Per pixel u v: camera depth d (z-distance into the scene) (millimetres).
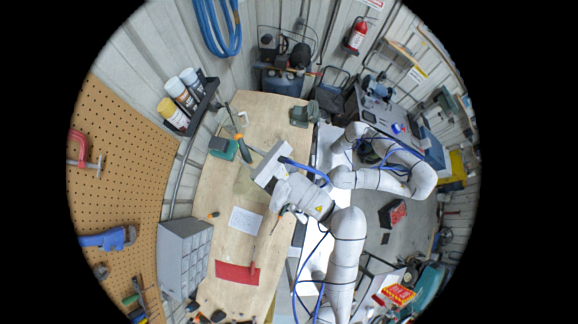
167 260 327
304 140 771
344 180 366
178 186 505
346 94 1264
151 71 210
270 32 575
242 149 394
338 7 367
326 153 827
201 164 709
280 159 206
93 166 94
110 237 119
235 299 527
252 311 502
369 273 715
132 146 228
